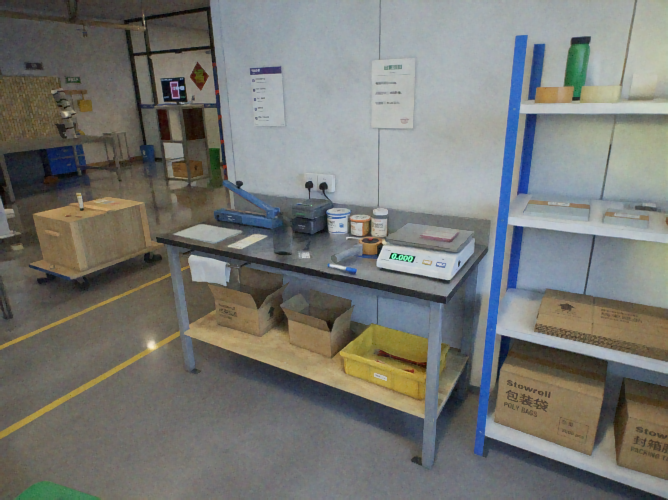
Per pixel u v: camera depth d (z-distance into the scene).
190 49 9.250
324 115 2.270
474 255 1.915
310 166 2.405
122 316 3.207
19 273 4.046
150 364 2.628
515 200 1.771
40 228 3.737
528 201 1.750
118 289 3.654
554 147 1.782
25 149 6.813
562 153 1.774
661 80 1.553
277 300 2.476
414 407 1.828
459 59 1.866
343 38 2.097
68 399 2.344
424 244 1.740
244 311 2.383
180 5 8.508
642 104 1.277
